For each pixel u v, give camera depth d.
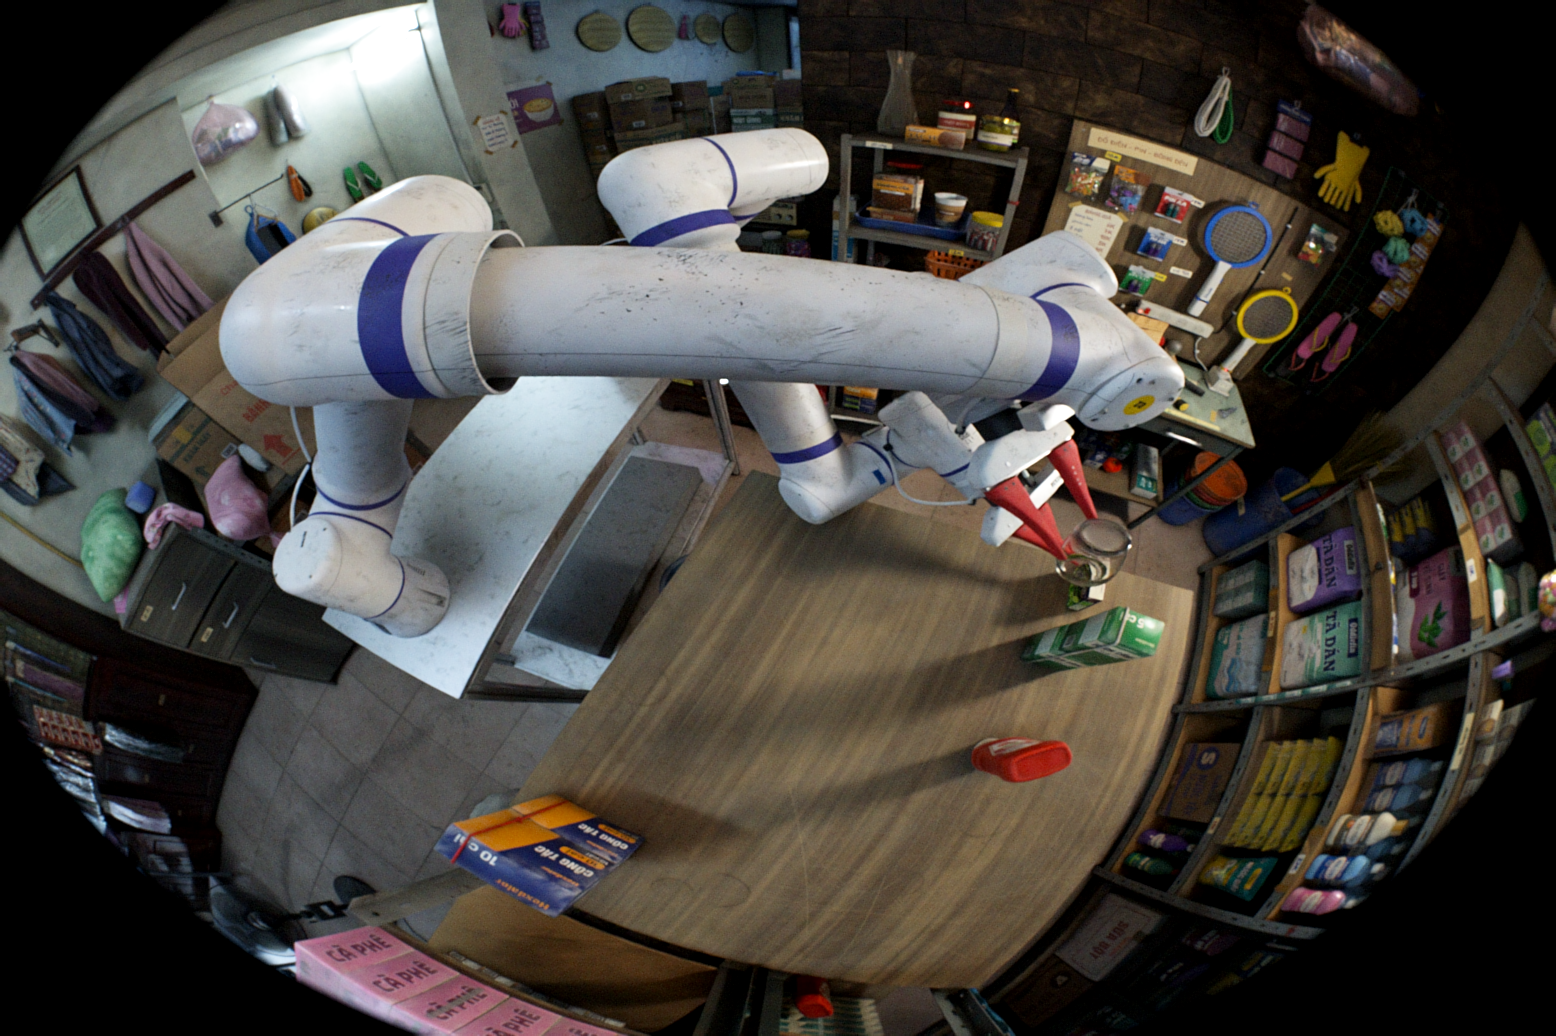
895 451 0.676
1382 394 0.820
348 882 0.614
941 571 0.703
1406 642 0.420
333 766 1.082
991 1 0.455
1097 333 0.280
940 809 0.459
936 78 0.786
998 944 0.253
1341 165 0.339
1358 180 0.343
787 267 0.236
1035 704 0.550
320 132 1.048
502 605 0.732
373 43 0.681
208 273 0.852
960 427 0.468
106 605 0.612
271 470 1.024
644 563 1.496
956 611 0.659
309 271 0.162
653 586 1.544
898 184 0.993
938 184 1.141
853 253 1.439
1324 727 0.615
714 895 0.375
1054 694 0.556
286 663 1.109
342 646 1.385
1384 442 0.794
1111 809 0.408
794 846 0.435
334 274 0.165
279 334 0.163
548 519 0.845
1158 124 0.630
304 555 0.494
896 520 0.766
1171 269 1.017
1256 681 0.932
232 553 0.861
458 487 0.902
